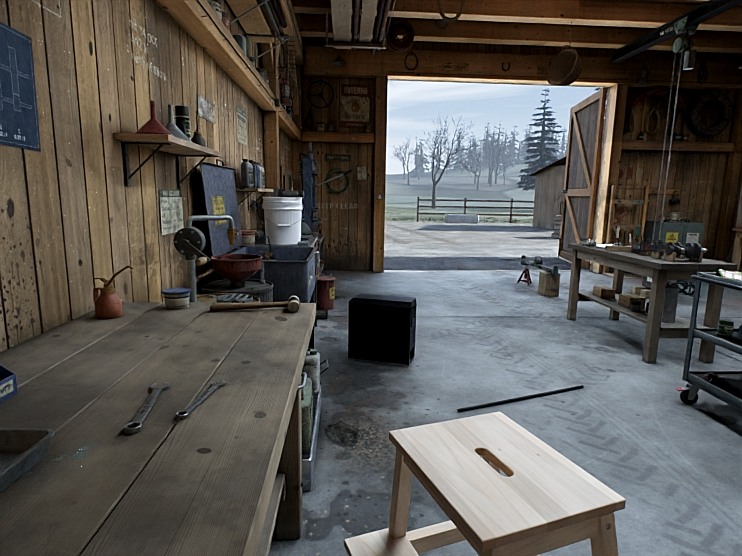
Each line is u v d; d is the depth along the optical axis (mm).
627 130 7864
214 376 1041
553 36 6784
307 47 7189
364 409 2821
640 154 7978
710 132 7807
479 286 6792
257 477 674
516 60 7404
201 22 2369
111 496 626
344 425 2620
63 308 1443
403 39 6588
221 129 3258
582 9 5910
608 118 7833
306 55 7208
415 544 1344
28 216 1282
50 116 1373
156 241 2149
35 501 613
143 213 2010
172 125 2018
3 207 1188
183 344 1256
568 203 9725
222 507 608
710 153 8049
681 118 7915
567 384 3257
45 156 1351
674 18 5995
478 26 6700
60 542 543
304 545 1719
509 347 4042
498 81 7571
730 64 7613
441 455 1144
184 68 2502
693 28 5747
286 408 898
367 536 1315
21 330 1258
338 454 2326
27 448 724
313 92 7495
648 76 7568
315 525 1824
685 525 1862
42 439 699
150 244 2083
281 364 1122
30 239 1290
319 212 7826
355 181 7776
